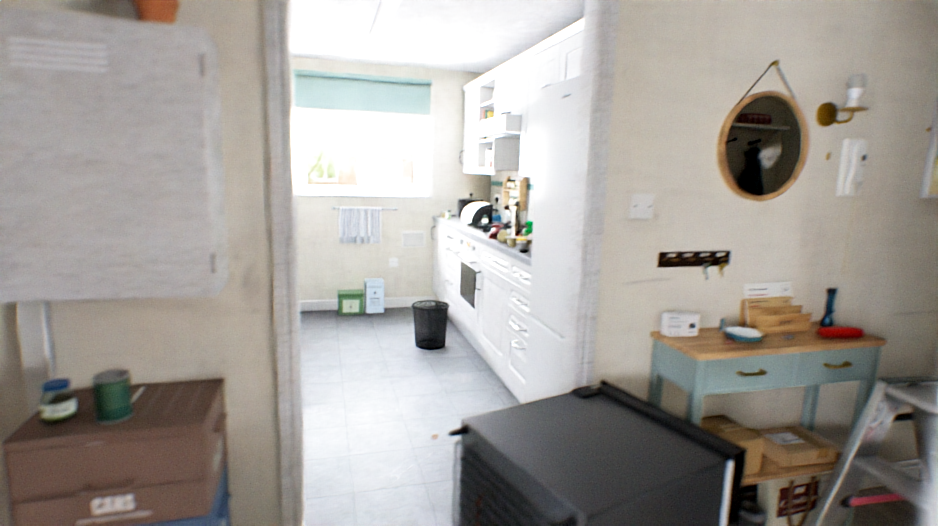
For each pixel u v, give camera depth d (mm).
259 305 1555
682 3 1755
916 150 2141
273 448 1639
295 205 1562
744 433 1903
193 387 1474
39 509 1201
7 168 1166
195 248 1296
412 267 5244
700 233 1929
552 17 3232
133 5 1322
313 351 3925
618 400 1681
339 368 3609
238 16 1414
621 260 1859
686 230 1911
